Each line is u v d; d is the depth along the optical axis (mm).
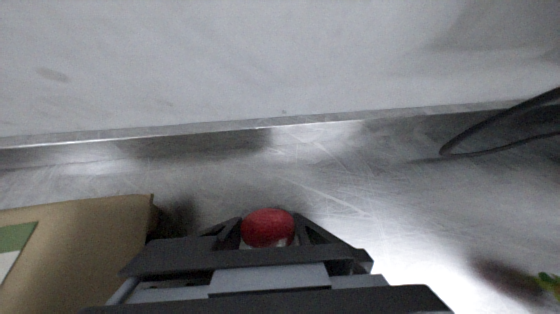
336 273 57
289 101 118
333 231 117
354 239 113
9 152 117
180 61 76
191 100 104
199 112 119
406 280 99
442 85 119
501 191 137
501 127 190
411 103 141
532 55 99
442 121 154
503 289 96
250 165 154
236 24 63
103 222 73
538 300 93
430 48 85
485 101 154
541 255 108
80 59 70
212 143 144
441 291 96
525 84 131
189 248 61
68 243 61
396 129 162
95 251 67
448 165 154
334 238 83
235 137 137
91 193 135
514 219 122
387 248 110
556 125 193
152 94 95
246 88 99
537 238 114
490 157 161
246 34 67
